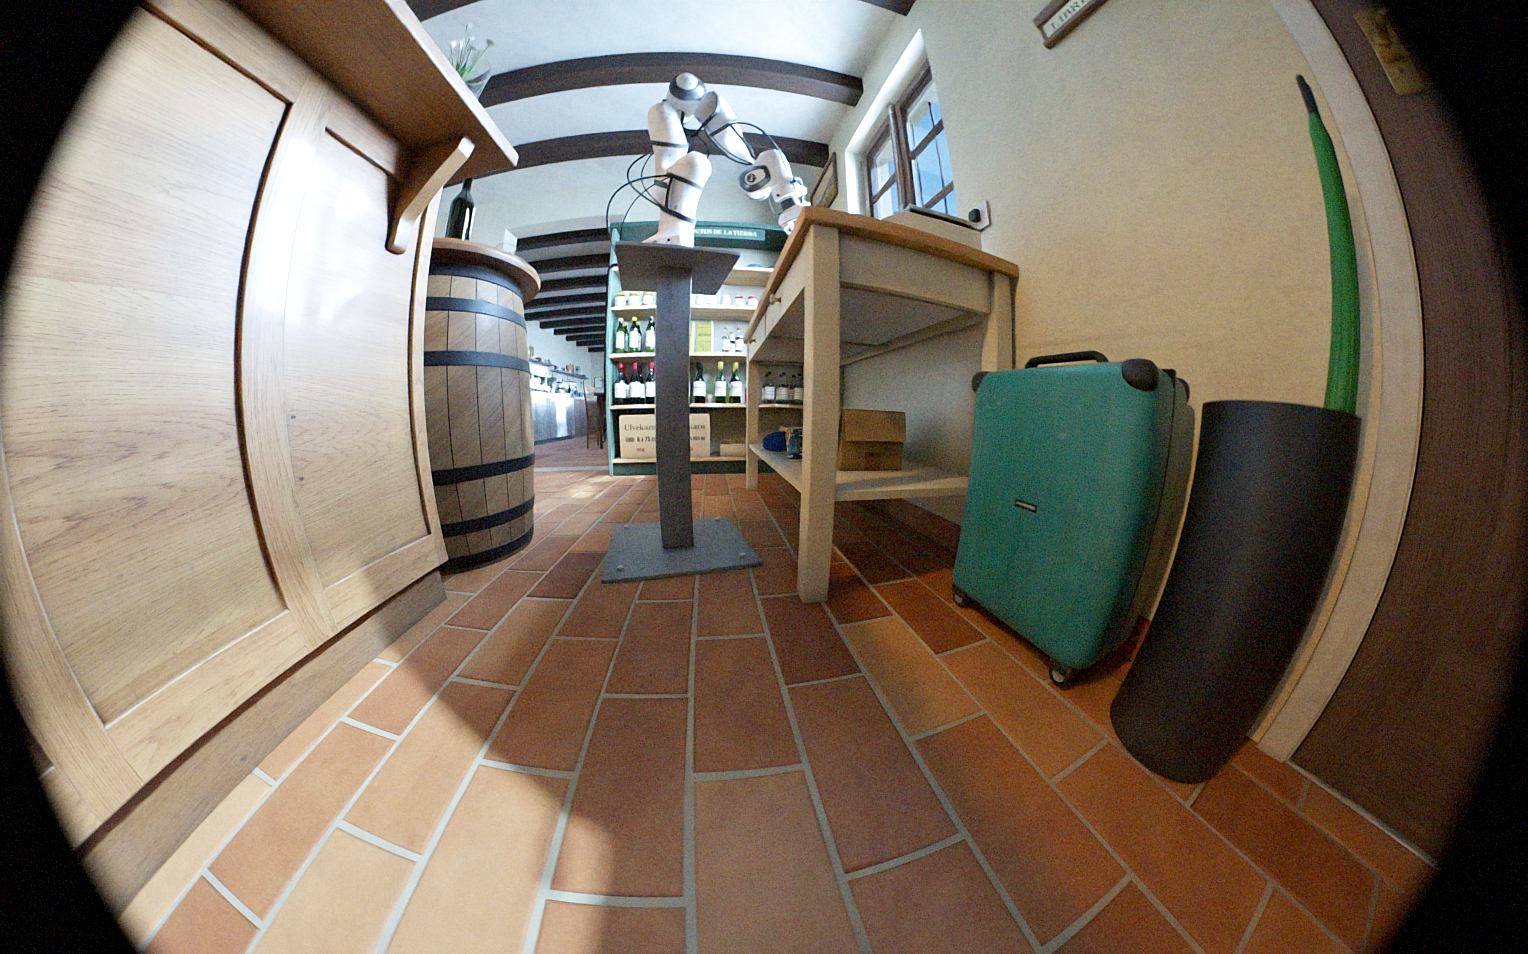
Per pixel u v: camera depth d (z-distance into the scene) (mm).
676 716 402
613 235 1862
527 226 1991
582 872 174
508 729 321
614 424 2239
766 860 211
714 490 1829
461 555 711
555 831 210
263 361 161
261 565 167
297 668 191
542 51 741
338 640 280
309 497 259
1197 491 218
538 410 4751
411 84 171
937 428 1056
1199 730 147
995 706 378
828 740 365
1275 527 114
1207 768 126
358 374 346
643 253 733
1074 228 447
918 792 272
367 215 273
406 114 217
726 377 2497
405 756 219
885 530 1194
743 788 296
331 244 226
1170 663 209
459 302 606
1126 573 306
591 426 7465
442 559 571
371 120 183
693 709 420
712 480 2107
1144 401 268
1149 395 262
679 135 718
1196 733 149
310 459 262
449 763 239
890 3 575
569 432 6062
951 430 982
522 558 861
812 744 360
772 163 818
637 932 131
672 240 801
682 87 615
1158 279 309
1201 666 168
